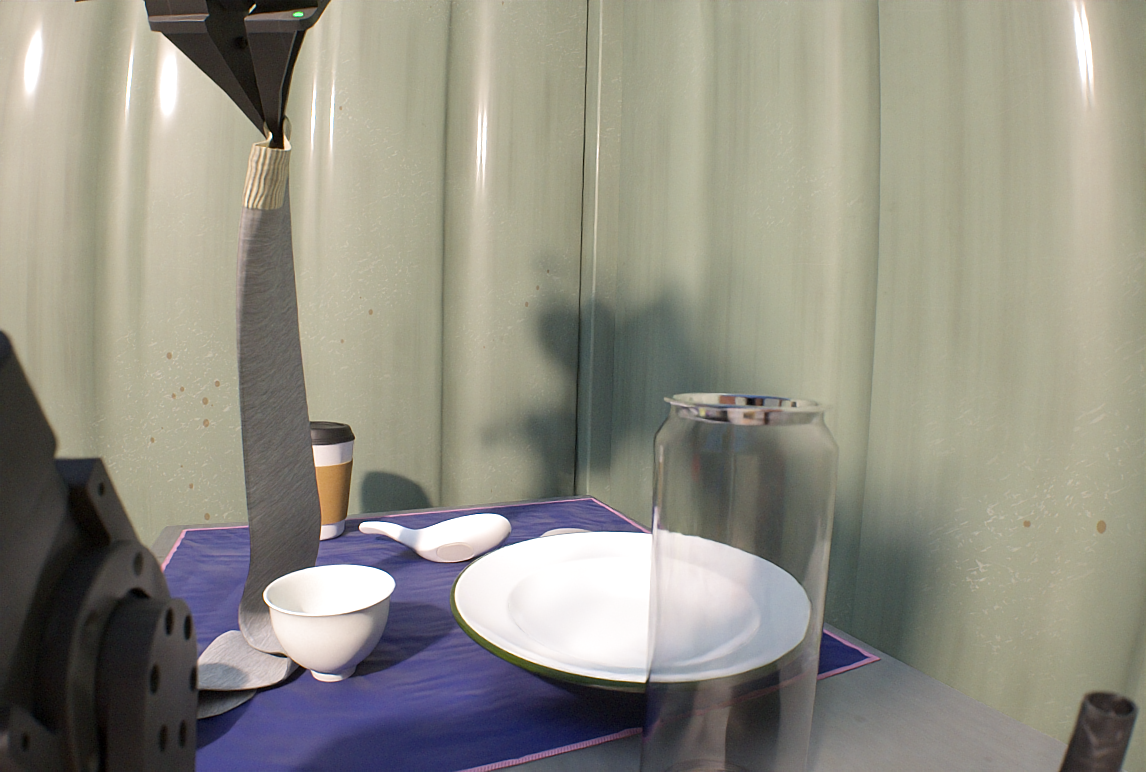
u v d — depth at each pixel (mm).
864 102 446
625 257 752
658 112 678
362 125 671
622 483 762
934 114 370
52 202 552
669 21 653
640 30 711
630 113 737
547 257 774
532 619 381
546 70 753
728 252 569
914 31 378
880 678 333
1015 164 323
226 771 239
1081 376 310
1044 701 322
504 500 776
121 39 578
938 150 369
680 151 655
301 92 661
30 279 550
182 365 617
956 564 362
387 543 551
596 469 795
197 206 610
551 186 768
